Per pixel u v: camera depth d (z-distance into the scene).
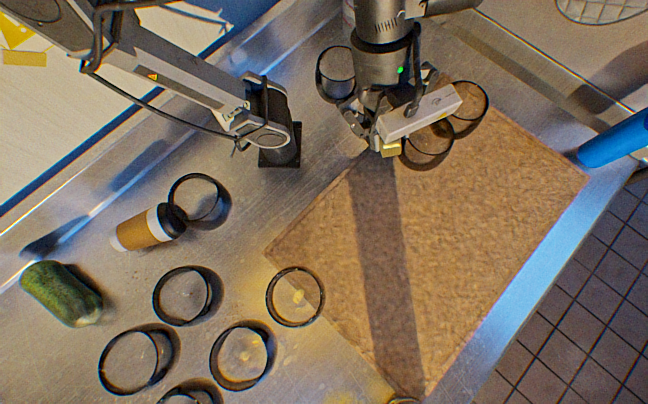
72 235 0.554
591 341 1.320
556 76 0.632
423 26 0.693
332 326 0.503
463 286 0.521
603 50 0.543
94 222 0.561
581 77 0.604
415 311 0.509
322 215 0.558
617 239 1.449
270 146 0.492
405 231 0.549
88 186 0.516
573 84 0.620
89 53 0.287
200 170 0.591
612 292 1.379
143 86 0.514
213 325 0.509
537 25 0.589
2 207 0.474
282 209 0.567
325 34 0.687
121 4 0.248
